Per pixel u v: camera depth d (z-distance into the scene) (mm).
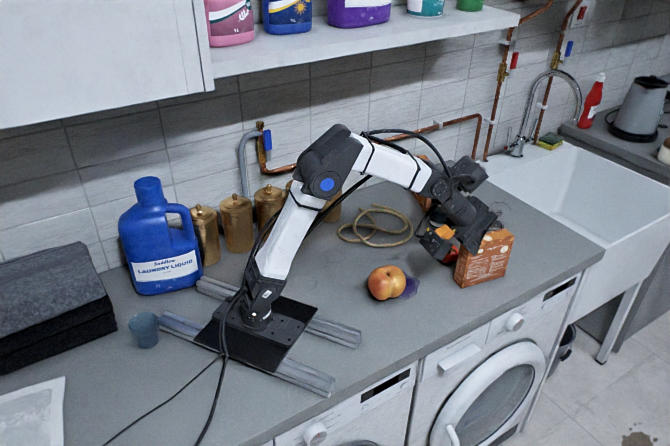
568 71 1960
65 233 1187
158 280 1185
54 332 1021
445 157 1811
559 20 1780
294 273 1284
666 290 2155
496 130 1899
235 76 1224
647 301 2079
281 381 1009
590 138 2010
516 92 1848
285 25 1095
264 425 927
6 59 711
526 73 1825
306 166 917
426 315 1167
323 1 1259
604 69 2092
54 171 1104
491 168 1849
